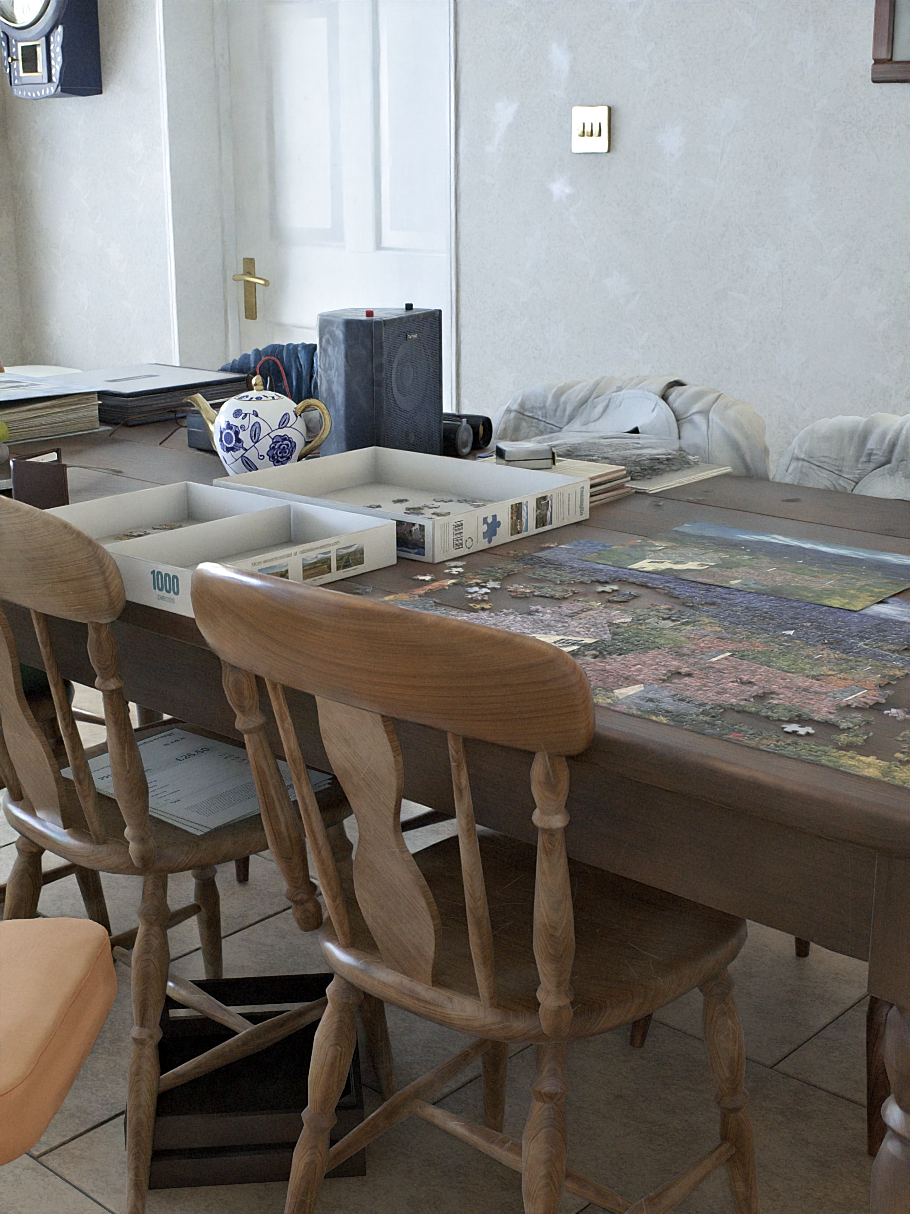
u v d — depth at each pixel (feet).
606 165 10.183
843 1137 6.879
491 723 4.445
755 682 4.806
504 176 10.742
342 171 12.623
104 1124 7.020
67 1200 6.489
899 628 5.329
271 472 7.157
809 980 8.181
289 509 6.501
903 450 7.524
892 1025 4.281
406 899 5.023
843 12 8.922
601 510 7.086
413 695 4.534
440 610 5.561
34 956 4.979
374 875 5.078
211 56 13.060
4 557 5.660
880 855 4.145
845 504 7.180
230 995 7.586
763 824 4.420
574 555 6.291
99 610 5.539
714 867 4.563
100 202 13.677
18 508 5.542
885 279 9.084
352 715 4.775
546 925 4.695
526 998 5.085
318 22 12.431
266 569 5.684
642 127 9.948
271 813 5.402
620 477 7.358
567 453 7.875
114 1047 7.602
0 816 10.229
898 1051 4.248
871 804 3.945
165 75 12.772
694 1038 7.658
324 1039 5.654
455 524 6.250
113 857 6.159
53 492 6.933
